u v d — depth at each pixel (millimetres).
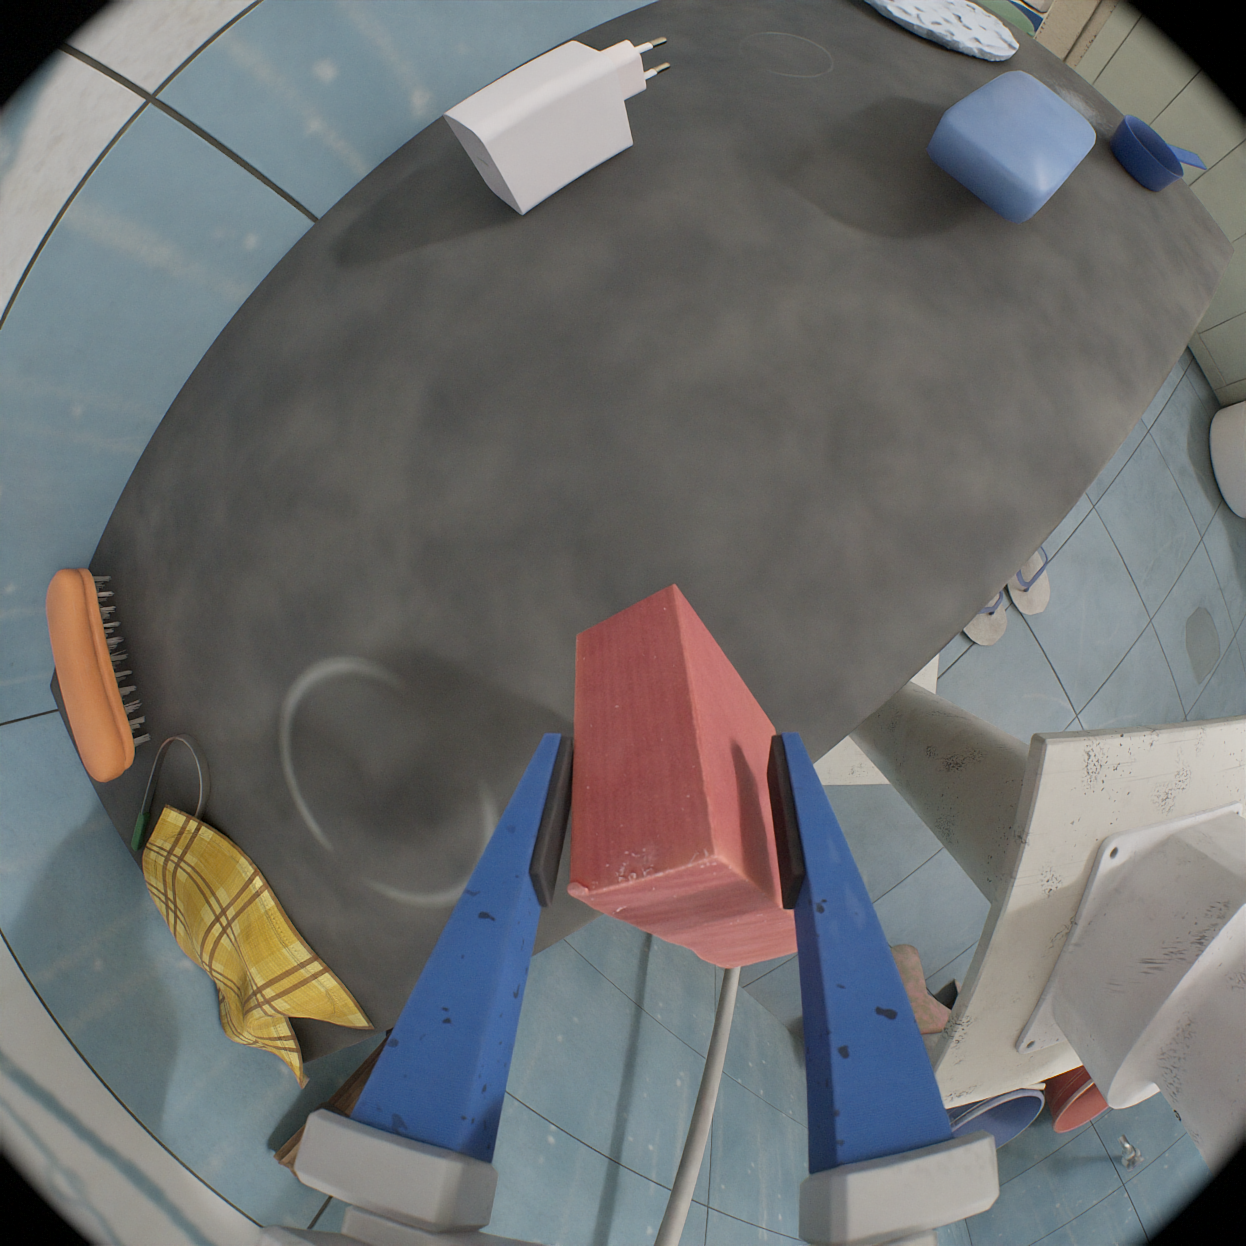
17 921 165
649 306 195
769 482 196
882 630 195
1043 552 852
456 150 198
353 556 222
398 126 188
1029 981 169
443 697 221
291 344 218
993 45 126
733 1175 504
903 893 949
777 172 180
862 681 198
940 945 946
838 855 76
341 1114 256
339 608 225
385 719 226
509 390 206
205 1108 197
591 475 205
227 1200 140
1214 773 146
